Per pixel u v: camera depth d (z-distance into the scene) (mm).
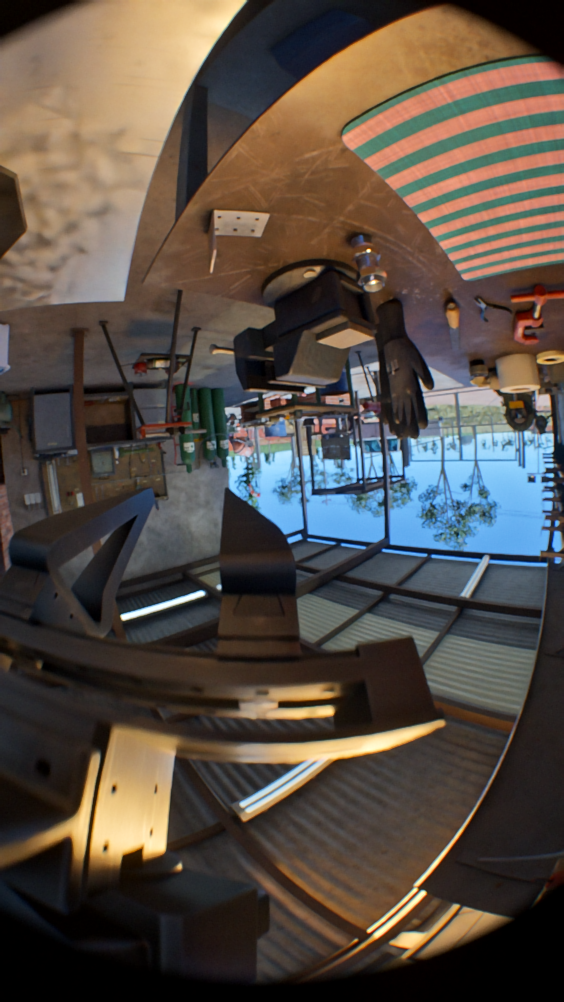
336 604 3203
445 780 741
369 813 704
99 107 68
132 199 195
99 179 151
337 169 154
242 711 65
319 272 321
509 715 863
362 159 138
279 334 405
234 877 395
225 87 249
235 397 5861
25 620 57
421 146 104
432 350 696
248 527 91
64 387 3181
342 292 317
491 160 88
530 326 388
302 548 5726
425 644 2047
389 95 62
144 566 4315
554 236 141
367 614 2829
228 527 91
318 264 312
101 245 256
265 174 164
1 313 1211
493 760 707
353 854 471
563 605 609
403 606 2821
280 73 207
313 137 119
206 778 1072
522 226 155
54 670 65
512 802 138
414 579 3384
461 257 258
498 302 360
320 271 320
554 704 296
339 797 859
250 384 453
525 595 2138
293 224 240
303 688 52
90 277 317
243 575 69
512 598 2184
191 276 330
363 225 235
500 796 168
